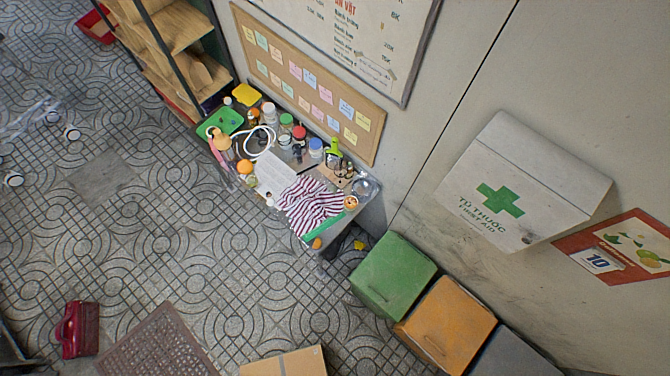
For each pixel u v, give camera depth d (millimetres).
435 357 1570
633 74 596
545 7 621
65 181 2590
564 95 710
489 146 802
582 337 1332
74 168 2638
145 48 2090
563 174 771
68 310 1989
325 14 1056
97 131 2782
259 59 1633
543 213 807
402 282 1711
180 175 2613
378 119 1258
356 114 1343
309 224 1610
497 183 849
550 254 1112
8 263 2328
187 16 1685
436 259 1841
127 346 2105
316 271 2303
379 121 1253
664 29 526
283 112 1890
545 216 809
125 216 2472
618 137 691
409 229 1816
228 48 1847
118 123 2816
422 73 954
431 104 1016
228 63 1898
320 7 1050
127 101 2911
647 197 737
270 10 1264
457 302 1671
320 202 1615
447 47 833
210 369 2052
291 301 2225
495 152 799
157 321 2166
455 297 1681
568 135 767
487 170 842
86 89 2966
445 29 802
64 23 3310
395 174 1491
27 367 1918
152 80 2446
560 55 660
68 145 2725
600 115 686
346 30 1039
